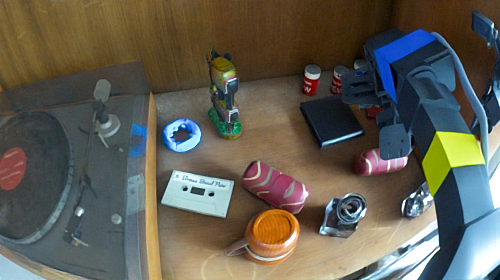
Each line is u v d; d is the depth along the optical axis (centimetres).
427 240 56.3
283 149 44.8
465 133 8.6
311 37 53.1
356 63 51.9
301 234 32.6
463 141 8.0
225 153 45.2
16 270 62.3
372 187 36.3
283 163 42.7
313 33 52.5
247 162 43.5
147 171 35.6
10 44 42.2
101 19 44.3
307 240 31.7
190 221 35.9
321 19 50.4
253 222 28.7
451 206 5.7
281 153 44.2
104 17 44.2
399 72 16.5
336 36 53.5
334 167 40.7
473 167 6.2
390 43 20.2
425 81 13.6
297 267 28.5
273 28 50.8
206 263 30.4
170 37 49.3
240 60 54.9
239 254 31.3
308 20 50.3
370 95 32.9
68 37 45.2
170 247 32.5
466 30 24.7
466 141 7.9
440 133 9.1
